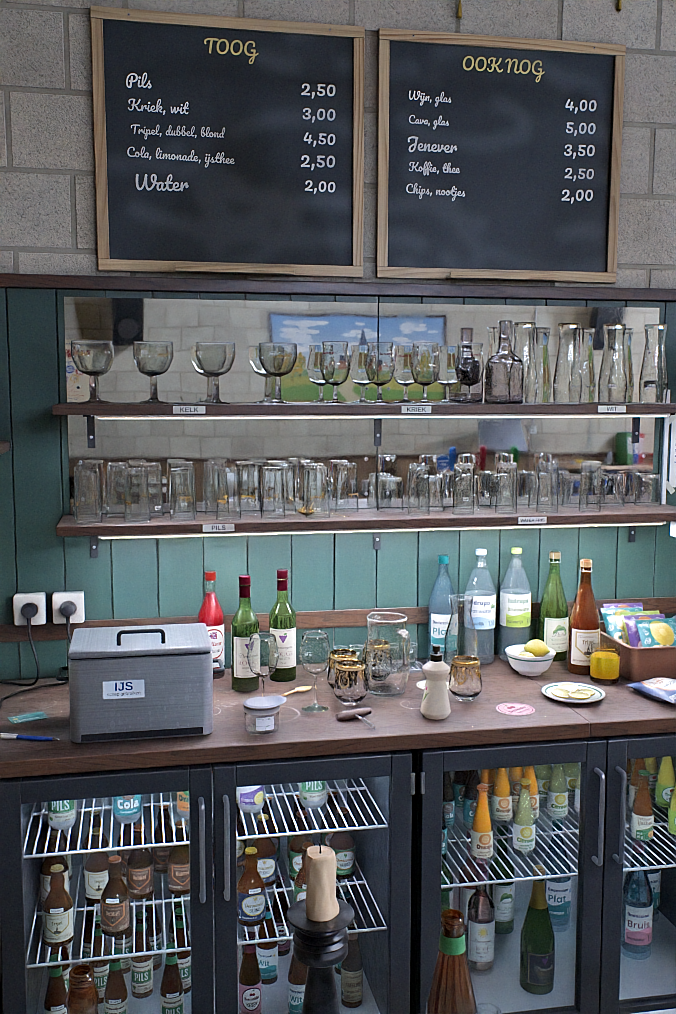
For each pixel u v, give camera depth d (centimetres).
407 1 275.8
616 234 293.1
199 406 251.7
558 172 288.5
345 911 107.7
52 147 262.7
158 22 262.4
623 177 293.5
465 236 285.4
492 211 286.1
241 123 270.1
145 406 249.3
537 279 285.7
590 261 293.5
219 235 272.3
